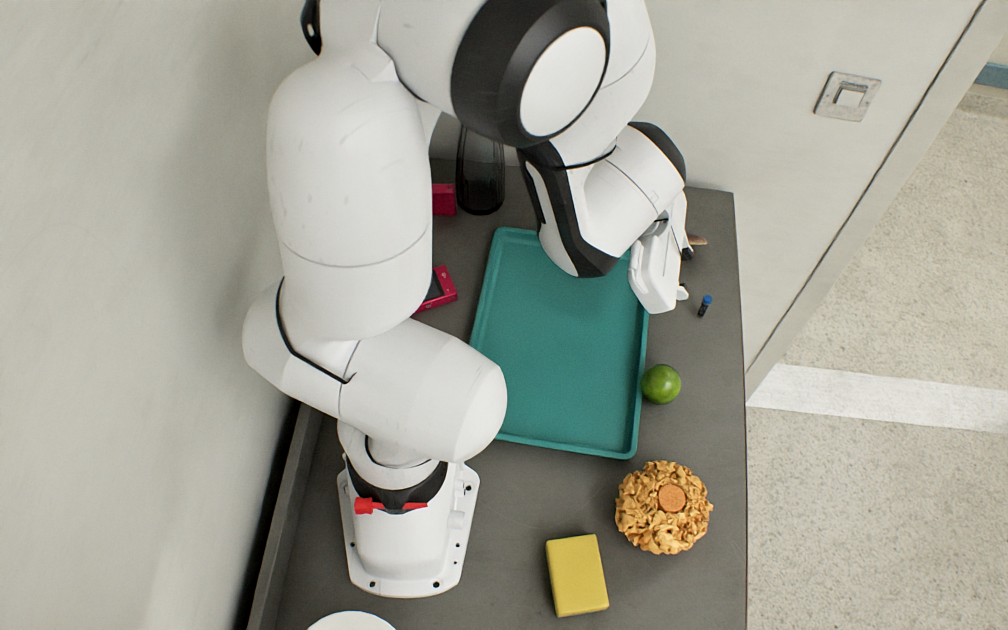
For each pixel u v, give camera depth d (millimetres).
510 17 347
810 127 1066
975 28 847
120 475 548
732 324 1059
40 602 448
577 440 966
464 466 934
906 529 1805
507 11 348
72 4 411
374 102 394
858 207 1198
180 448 654
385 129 397
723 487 938
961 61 896
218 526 760
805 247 1330
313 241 440
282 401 938
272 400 899
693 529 850
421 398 578
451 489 852
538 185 646
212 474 734
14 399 411
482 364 603
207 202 653
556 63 361
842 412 1971
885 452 1913
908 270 2219
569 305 1067
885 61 930
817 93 1005
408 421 583
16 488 418
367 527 823
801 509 1836
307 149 392
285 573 871
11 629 418
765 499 1850
